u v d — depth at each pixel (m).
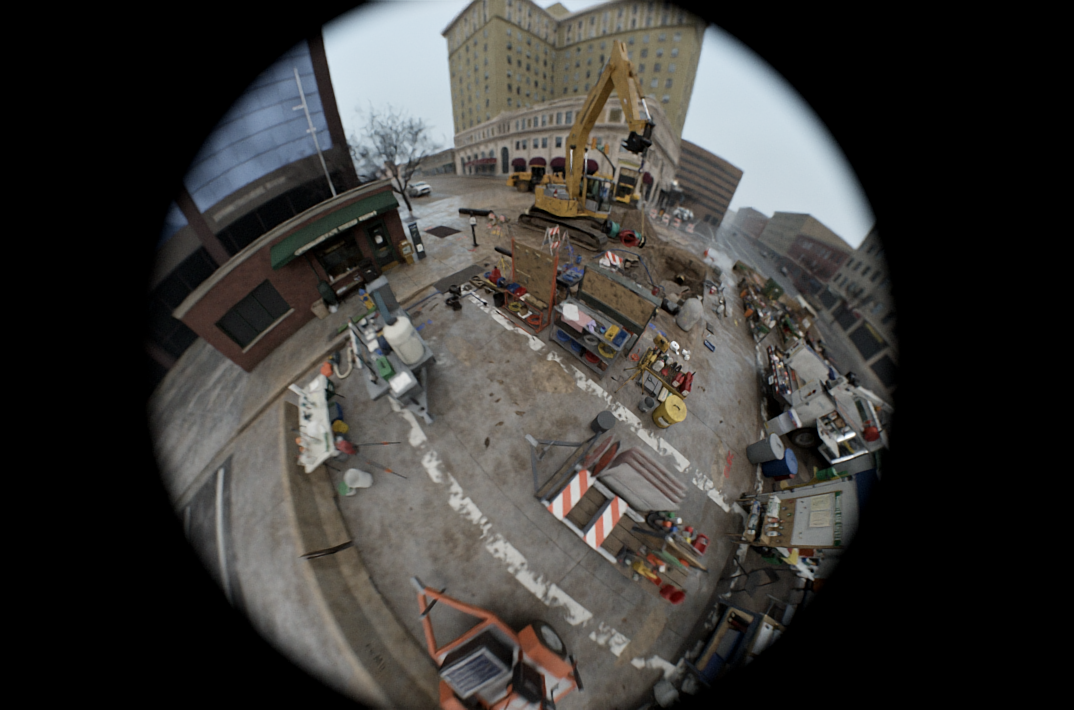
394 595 1.250
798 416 1.714
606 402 3.247
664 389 3.260
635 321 3.274
